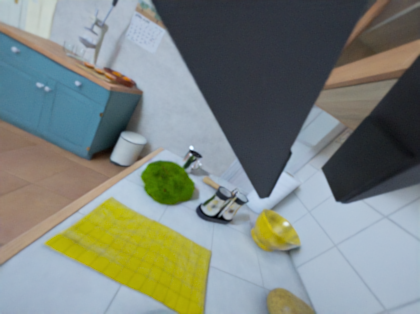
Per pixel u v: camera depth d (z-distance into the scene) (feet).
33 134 4.887
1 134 4.337
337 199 0.195
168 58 4.956
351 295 1.141
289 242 1.414
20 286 0.629
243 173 5.395
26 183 3.595
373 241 1.222
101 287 0.747
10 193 3.271
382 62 0.917
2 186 3.303
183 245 1.149
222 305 0.951
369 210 1.371
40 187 3.678
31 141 4.662
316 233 1.641
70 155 4.963
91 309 0.673
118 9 4.515
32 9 8.184
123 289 0.781
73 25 4.747
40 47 3.616
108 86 3.884
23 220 3.006
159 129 5.973
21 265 0.678
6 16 7.605
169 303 0.823
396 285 0.998
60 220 0.889
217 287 1.027
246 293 1.094
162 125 5.898
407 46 0.829
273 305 0.987
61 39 4.922
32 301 0.614
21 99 4.249
